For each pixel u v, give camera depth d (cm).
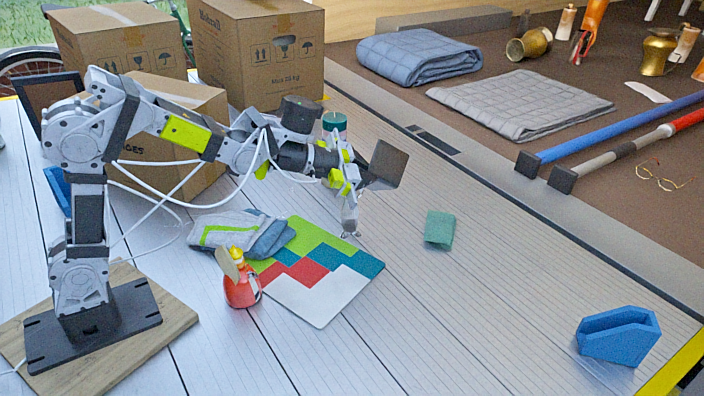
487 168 135.1
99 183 62.6
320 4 216.7
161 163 65.1
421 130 154.2
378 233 107.5
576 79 204.7
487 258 102.2
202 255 98.2
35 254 95.7
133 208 110.4
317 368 76.8
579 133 158.3
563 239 109.3
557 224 114.0
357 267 96.8
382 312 87.8
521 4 300.7
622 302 93.3
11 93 290.7
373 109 166.0
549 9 320.8
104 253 68.2
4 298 85.7
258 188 120.3
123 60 134.8
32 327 77.3
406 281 94.8
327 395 73.0
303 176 126.3
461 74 199.7
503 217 115.4
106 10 144.5
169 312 82.7
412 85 187.8
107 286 77.3
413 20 237.9
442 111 167.7
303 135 75.6
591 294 94.7
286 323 84.2
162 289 87.2
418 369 77.8
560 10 325.1
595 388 76.6
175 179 107.6
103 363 73.6
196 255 97.9
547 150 134.8
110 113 58.2
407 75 179.9
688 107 183.9
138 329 78.1
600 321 81.6
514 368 79.0
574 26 287.5
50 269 67.0
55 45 299.3
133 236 102.0
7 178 118.0
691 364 81.5
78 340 74.9
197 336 80.9
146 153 106.3
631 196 126.5
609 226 114.4
